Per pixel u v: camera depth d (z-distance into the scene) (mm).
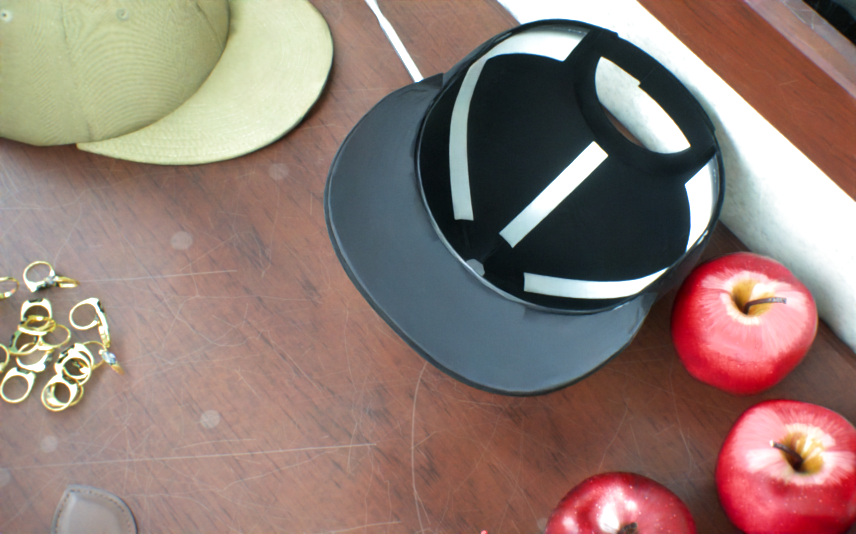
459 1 943
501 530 741
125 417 776
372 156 672
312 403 781
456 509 747
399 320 618
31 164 869
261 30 912
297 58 900
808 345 741
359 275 621
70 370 792
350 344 801
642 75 799
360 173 662
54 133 863
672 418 776
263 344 801
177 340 802
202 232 842
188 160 866
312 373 791
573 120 832
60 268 828
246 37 907
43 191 858
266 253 834
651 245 811
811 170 755
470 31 929
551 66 812
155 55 847
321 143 878
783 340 727
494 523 743
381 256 644
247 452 765
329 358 796
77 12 823
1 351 798
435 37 926
